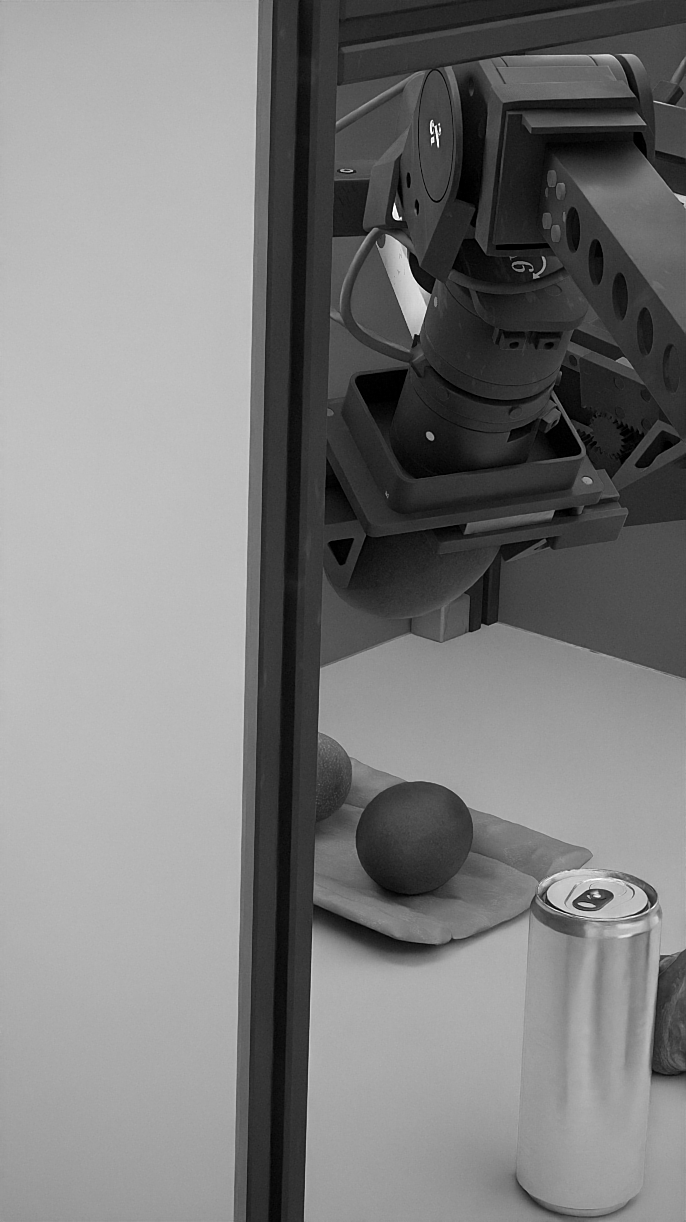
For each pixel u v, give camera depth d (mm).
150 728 1000
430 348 1228
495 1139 1455
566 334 1215
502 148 1112
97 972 1045
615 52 1946
